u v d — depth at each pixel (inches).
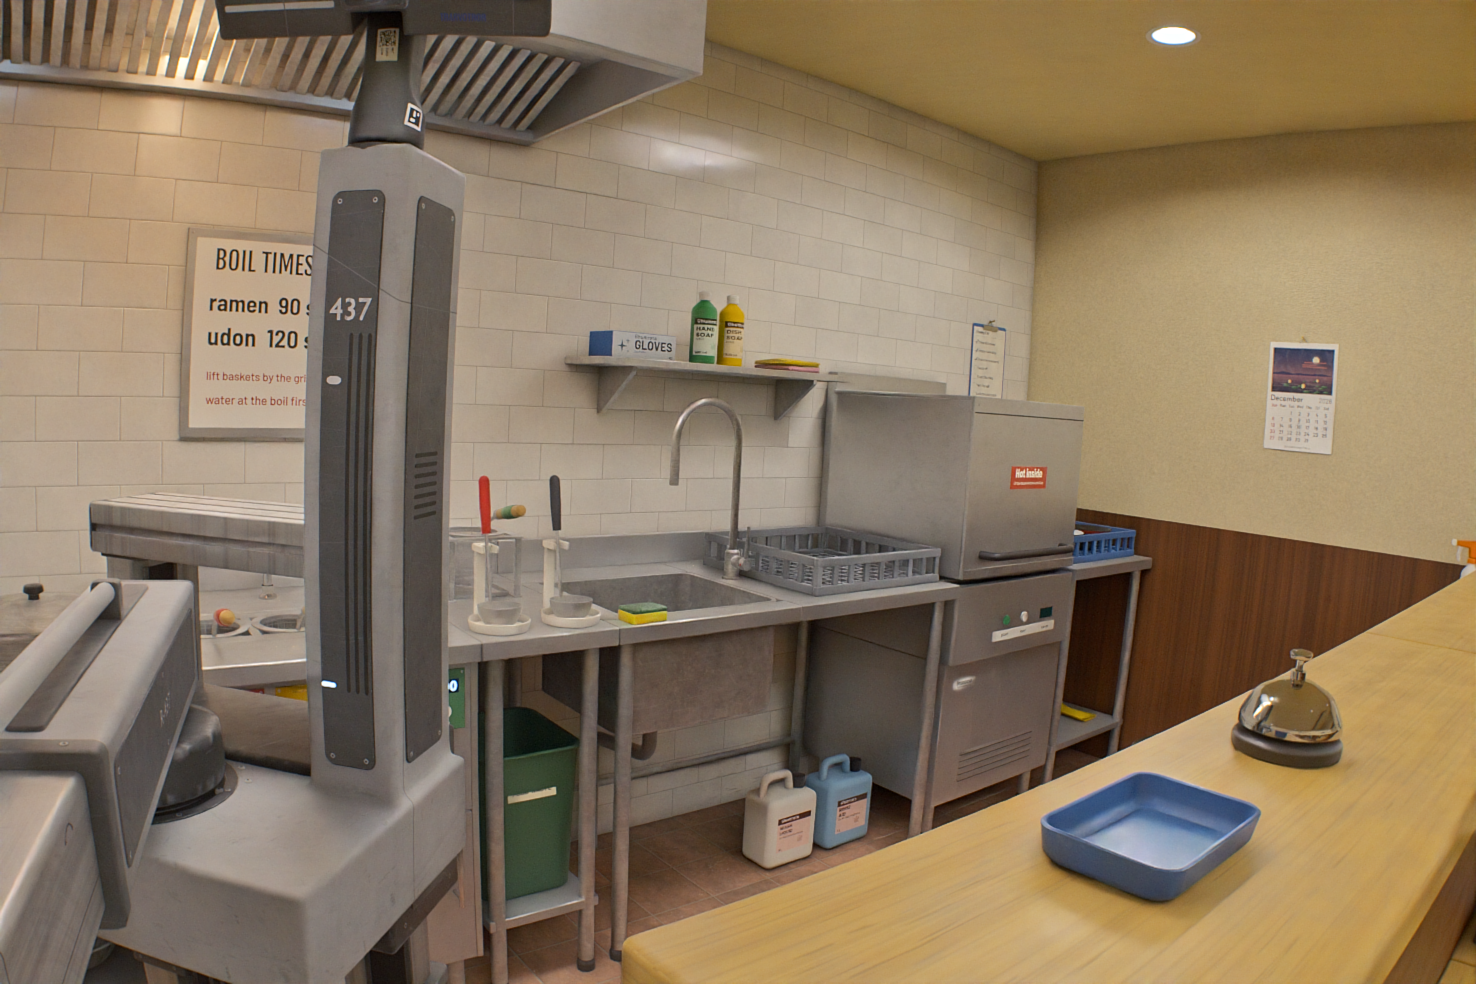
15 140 65.44
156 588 27.55
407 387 27.41
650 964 14.29
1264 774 22.80
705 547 112.58
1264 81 100.53
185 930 22.39
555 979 81.27
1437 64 83.50
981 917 15.99
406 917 30.50
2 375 67.79
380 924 25.97
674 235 109.53
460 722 72.48
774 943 15.00
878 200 129.53
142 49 71.10
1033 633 120.15
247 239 79.67
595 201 102.56
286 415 84.14
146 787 18.76
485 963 82.60
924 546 110.90
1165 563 136.78
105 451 74.46
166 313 76.51
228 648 64.17
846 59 112.72
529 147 96.80
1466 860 30.94
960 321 143.22
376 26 25.91
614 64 81.68
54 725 15.59
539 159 97.71
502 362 98.17
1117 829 19.35
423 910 31.91
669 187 108.28
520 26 25.22
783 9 98.16
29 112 65.77
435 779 30.19
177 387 78.00
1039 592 119.85
